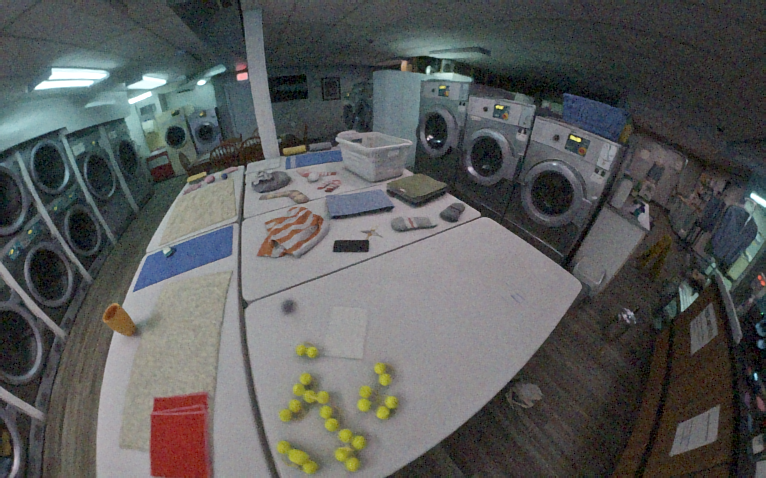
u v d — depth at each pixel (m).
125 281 1.550
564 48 1.505
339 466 0.312
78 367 0.658
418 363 0.507
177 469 0.212
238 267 0.767
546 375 1.127
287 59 3.652
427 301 0.666
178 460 0.229
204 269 0.730
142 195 3.022
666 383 0.580
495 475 0.707
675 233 2.864
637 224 1.107
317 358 0.508
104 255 1.744
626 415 0.738
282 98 4.986
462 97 1.914
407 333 0.577
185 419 0.311
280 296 0.660
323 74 5.195
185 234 0.912
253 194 1.276
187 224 0.978
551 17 0.974
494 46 2.288
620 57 1.022
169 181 4.145
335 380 0.466
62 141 0.846
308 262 0.793
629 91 1.780
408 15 1.630
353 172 1.547
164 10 0.680
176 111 3.510
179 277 0.683
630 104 2.411
